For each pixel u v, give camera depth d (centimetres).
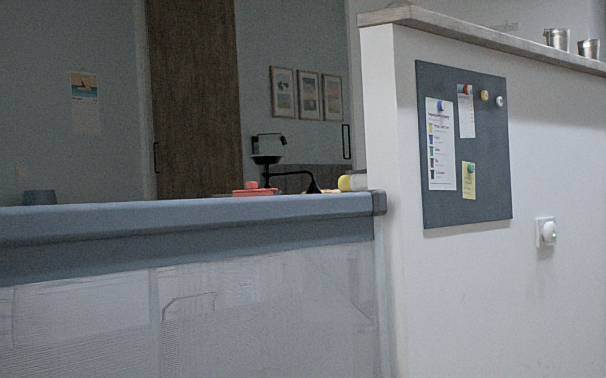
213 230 160.7
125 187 654.8
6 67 576.3
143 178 669.4
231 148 635.3
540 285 284.6
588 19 510.6
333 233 192.7
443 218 229.7
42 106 597.6
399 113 214.4
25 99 586.9
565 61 296.6
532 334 277.2
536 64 289.5
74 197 616.0
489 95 256.6
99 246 138.7
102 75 641.6
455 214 235.6
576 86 320.5
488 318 251.2
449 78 235.8
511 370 262.7
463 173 240.4
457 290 236.0
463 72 243.0
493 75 259.5
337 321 192.7
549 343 288.5
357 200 198.8
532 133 284.4
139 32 667.4
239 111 631.2
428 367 220.9
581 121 323.6
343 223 196.1
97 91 636.3
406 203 215.4
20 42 585.9
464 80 243.3
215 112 641.2
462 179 239.9
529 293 276.8
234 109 633.2
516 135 273.6
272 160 243.8
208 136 644.8
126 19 663.2
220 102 638.9
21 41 586.6
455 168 236.7
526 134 280.3
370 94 216.5
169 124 661.6
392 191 214.3
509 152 267.0
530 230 279.7
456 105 238.7
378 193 205.2
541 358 282.3
